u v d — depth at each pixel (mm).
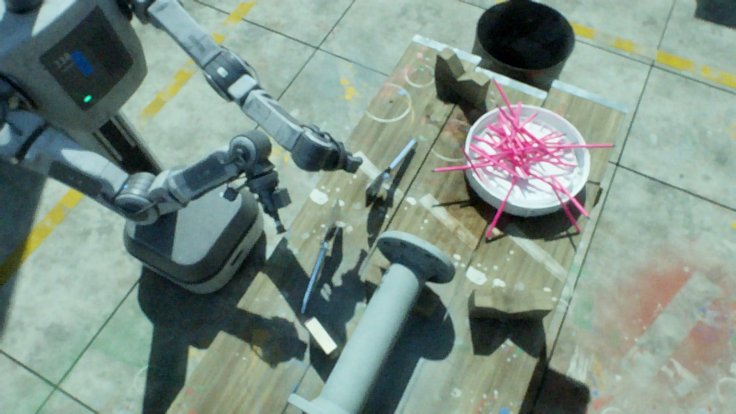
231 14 2666
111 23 1052
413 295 1019
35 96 981
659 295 1936
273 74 2471
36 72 951
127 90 1158
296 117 2347
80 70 1021
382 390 1060
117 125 1427
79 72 1021
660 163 2217
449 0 2708
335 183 1299
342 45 2559
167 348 1855
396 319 987
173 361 1833
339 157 1009
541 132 1327
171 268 1759
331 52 2537
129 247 1809
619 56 2513
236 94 1043
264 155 952
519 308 1075
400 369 1080
